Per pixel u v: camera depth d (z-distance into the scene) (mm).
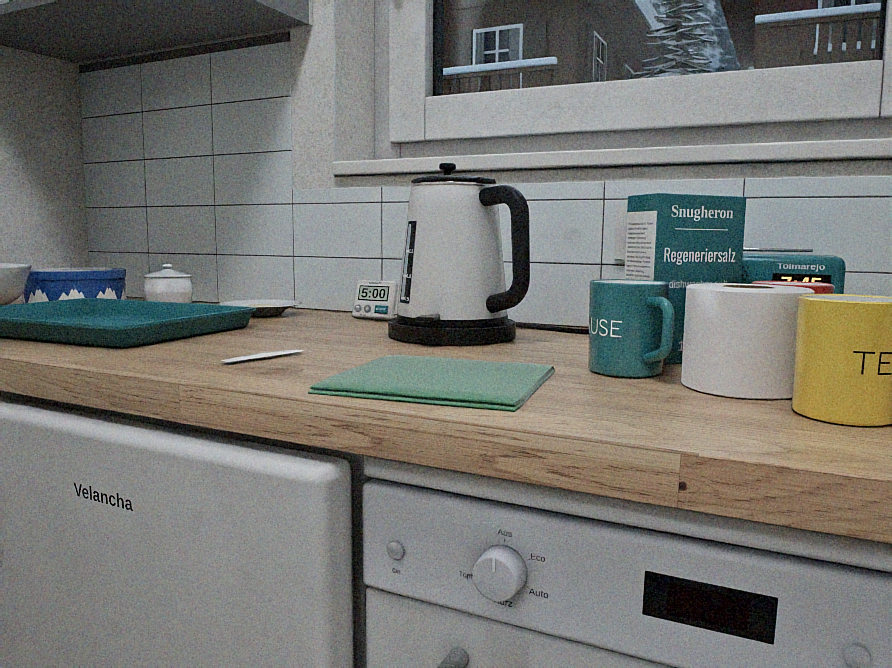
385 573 612
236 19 1224
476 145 1294
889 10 970
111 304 1184
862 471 424
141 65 1460
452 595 584
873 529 417
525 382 653
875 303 509
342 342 927
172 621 680
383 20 1347
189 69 1403
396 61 1321
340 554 607
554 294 1123
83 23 1246
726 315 615
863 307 511
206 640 661
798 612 464
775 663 475
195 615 664
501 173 1143
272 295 1379
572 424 528
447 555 581
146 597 693
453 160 1160
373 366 721
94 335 857
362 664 663
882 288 921
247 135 1358
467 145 1302
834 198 933
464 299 913
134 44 1386
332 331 1034
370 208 1255
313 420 596
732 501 451
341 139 1293
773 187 964
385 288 1165
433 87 1329
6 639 819
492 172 1149
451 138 1293
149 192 1495
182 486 649
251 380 676
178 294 1301
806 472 430
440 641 600
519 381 656
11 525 783
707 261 786
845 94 1007
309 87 1287
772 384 611
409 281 937
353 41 1303
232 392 633
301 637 606
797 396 561
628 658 528
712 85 1084
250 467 609
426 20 1289
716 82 1081
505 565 533
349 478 612
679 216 765
